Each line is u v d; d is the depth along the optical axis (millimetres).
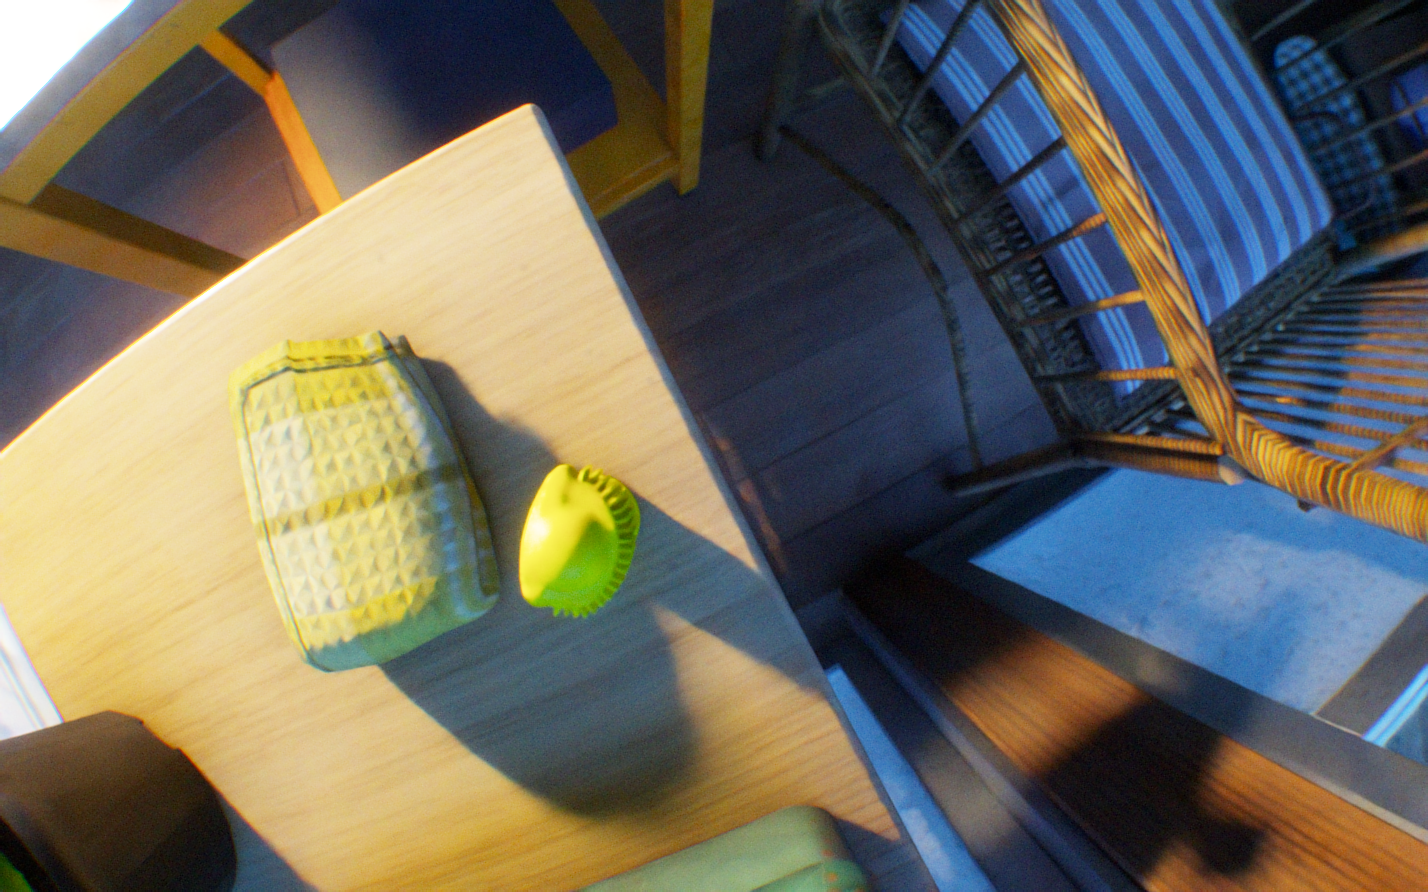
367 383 164
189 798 160
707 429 890
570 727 184
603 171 736
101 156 817
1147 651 450
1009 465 701
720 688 187
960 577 786
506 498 184
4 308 795
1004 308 548
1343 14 1018
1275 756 274
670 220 891
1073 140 316
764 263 899
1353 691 285
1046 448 620
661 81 894
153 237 311
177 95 831
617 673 185
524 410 185
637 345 188
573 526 134
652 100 742
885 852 190
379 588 157
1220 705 350
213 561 176
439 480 165
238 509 177
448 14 625
